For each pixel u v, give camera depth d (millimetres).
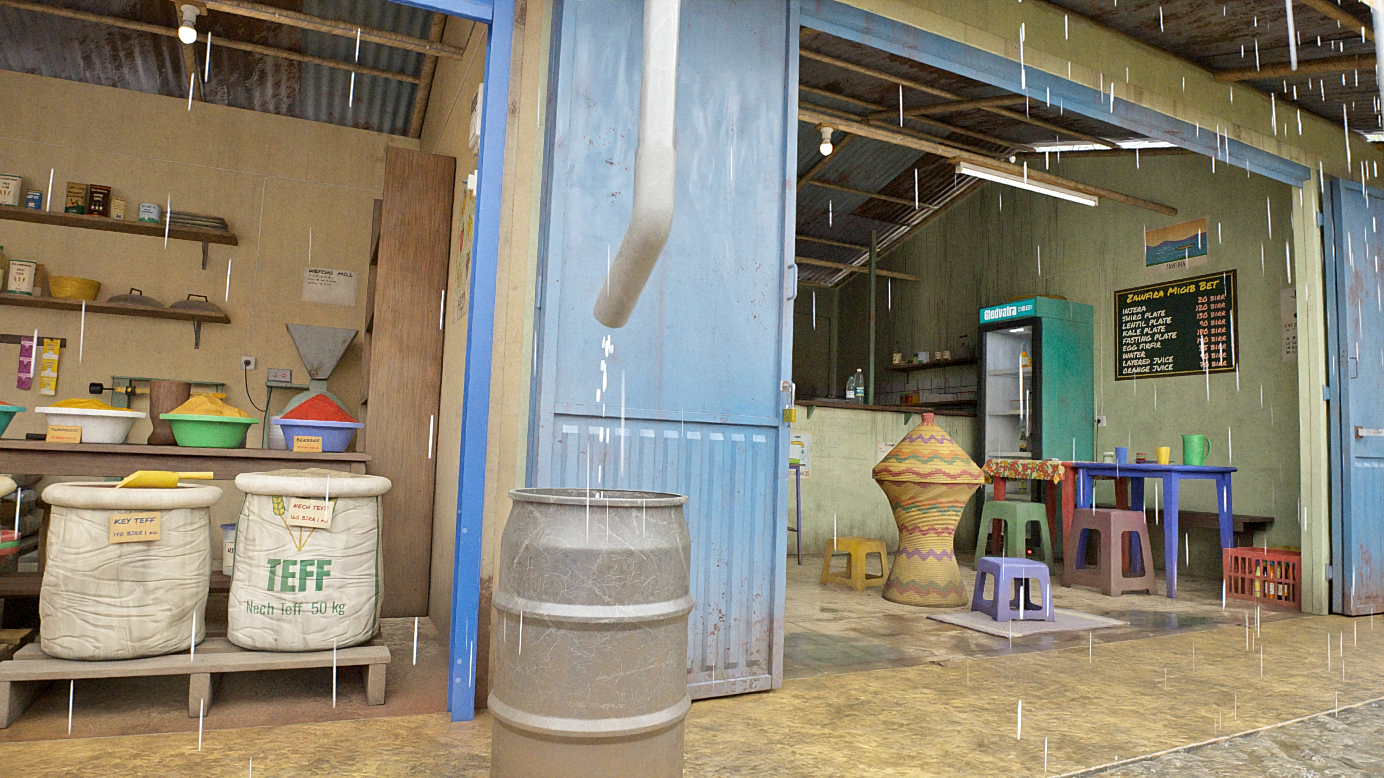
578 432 2129
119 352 4303
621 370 2207
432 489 3273
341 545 2172
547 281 2098
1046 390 5854
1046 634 3304
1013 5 3146
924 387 7818
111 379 4279
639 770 1423
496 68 2156
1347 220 3967
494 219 2132
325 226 4793
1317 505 3908
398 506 3213
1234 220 5162
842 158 6928
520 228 2249
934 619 3547
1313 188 4024
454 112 3593
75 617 1898
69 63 4299
